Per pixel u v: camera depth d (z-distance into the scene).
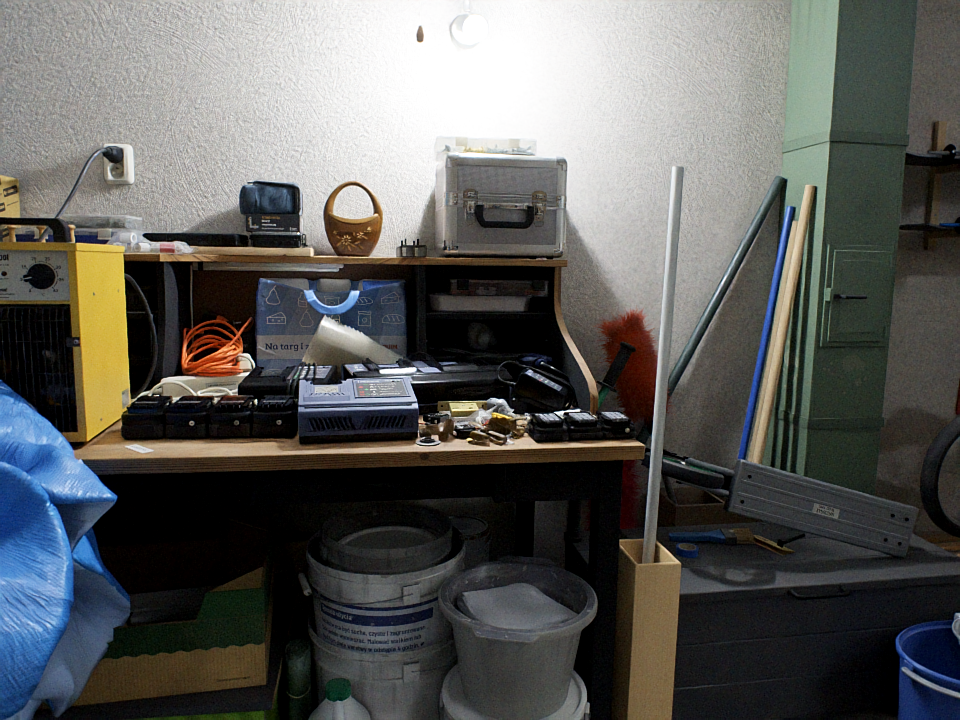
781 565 1.685
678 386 2.152
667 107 2.030
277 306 1.765
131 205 1.845
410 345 1.986
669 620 1.380
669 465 1.621
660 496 2.089
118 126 1.814
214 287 1.884
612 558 1.351
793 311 2.057
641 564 1.358
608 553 1.348
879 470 2.303
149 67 1.807
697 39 2.017
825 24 1.895
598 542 1.342
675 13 1.997
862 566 1.682
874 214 1.937
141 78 1.807
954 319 2.271
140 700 1.230
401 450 1.220
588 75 1.983
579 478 1.318
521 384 1.502
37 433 1.094
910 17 1.876
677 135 2.046
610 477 1.327
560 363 1.721
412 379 1.490
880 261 1.943
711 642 1.581
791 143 2.052
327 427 1.253
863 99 1.887
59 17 1.758
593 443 1.287
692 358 2.147
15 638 0.768
